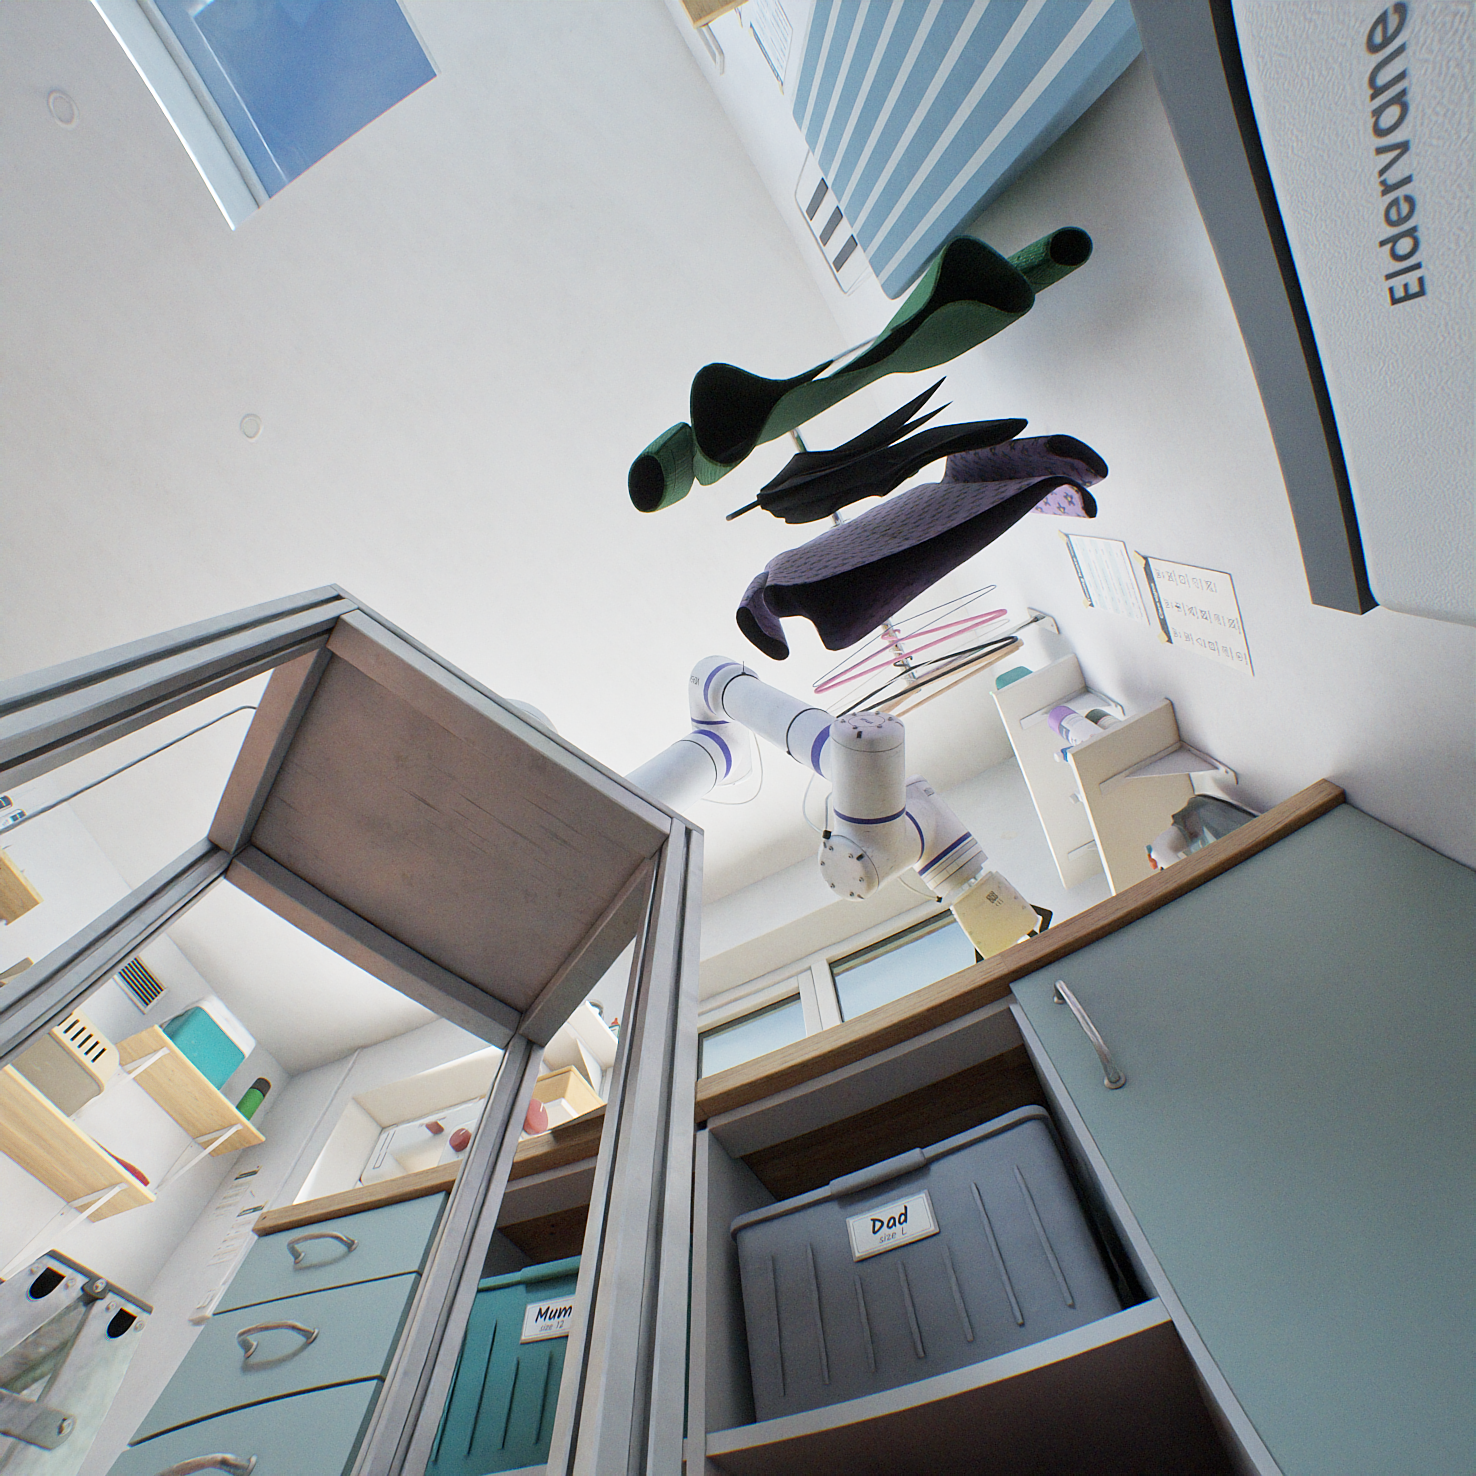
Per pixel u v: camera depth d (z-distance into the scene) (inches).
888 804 35.37
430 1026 103.18
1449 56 5.65
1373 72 6.10
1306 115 6.80
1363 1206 15.57
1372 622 22.29
